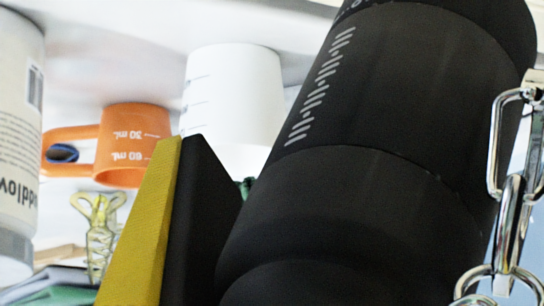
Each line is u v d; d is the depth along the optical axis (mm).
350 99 107
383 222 96
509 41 119
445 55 112
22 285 1500
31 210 691
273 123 743
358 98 107
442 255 97
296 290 93
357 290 93
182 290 101
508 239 96
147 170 113
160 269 104
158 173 112
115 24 724
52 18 715
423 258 96
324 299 93
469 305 93
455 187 102
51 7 700
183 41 750
